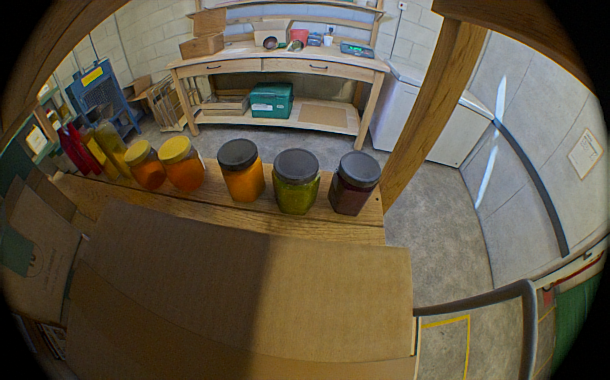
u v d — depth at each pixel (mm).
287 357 84
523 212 799
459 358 664
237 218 319
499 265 968
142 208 138
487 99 1183
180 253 118
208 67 1218
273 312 101
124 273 101
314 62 1160
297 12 1278
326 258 124
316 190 302
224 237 129
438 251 1212
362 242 302
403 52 1427
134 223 128
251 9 1253
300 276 116
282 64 1198
